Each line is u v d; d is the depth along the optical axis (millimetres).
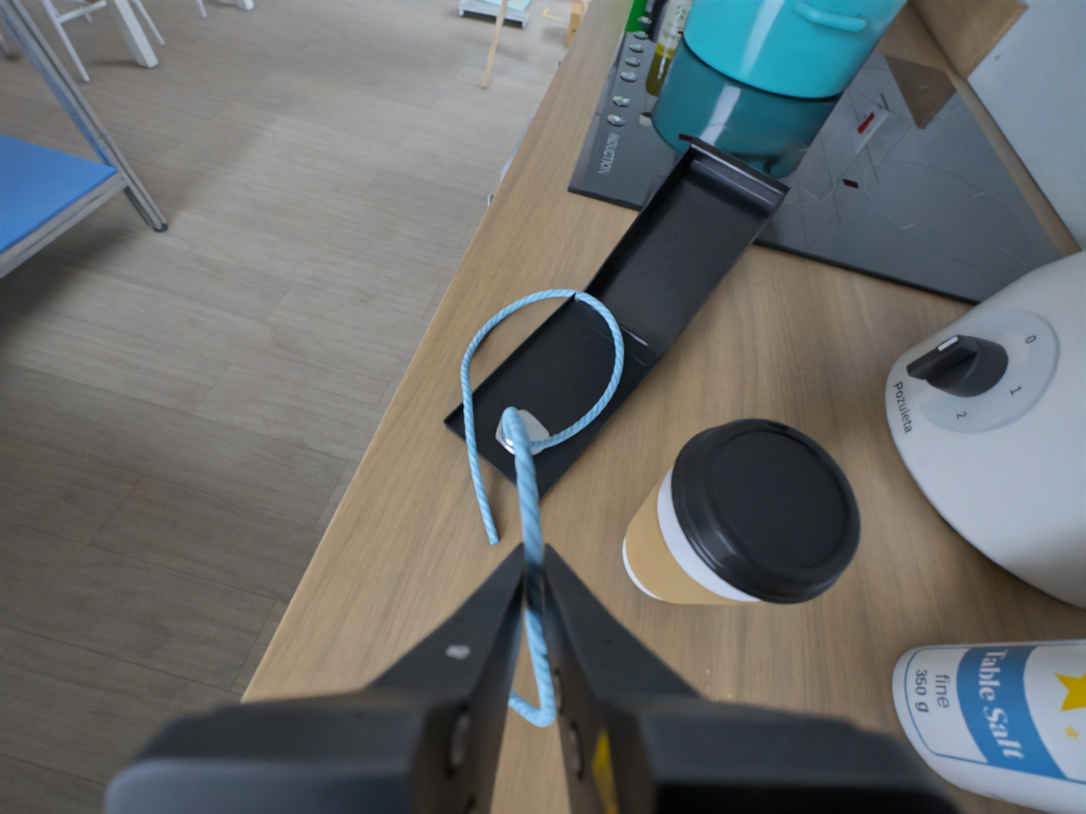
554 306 325
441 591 216
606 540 241
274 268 1484
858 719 213
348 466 1170
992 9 676
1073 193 496
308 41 2300
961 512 255
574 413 267
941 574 258
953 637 240
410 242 1638
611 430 277
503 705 88
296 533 1068
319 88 2086
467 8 2659
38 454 1079
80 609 932
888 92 614
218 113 1879
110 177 1286
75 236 1437
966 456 248
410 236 1654
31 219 1154
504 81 2370
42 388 1164
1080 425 204
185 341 1295
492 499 244
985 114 638
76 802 788
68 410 1144
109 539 1006
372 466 244
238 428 1182
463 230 1712
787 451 158
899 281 393
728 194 302
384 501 235
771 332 343
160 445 1131
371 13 2569
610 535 242
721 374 313
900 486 285
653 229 315
